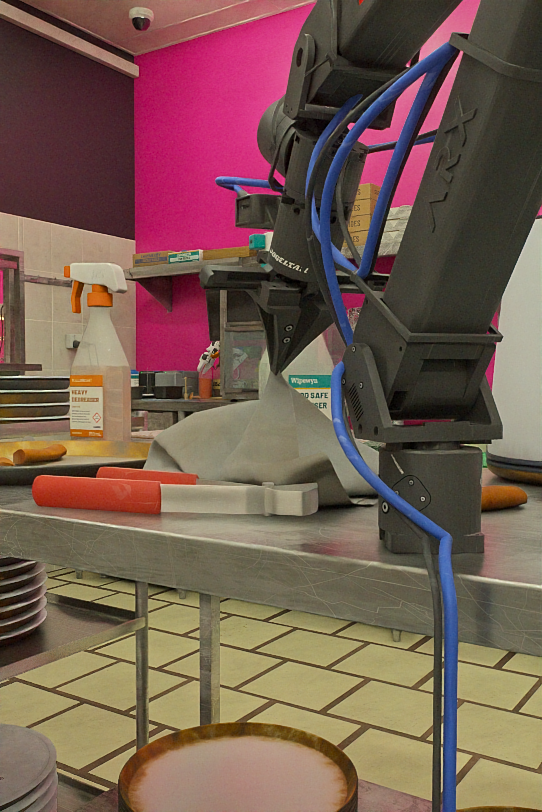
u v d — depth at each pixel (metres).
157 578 0.522
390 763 2.083
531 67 0.365
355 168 0.598
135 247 4.620
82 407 1.101
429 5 0.481
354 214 3.499
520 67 0.363
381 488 0.439
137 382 4.205
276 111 0.637
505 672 2.733
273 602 0.472
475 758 2.114
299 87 0.568
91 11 4.029
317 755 1.309
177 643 3.025
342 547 0.473
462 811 1.093
